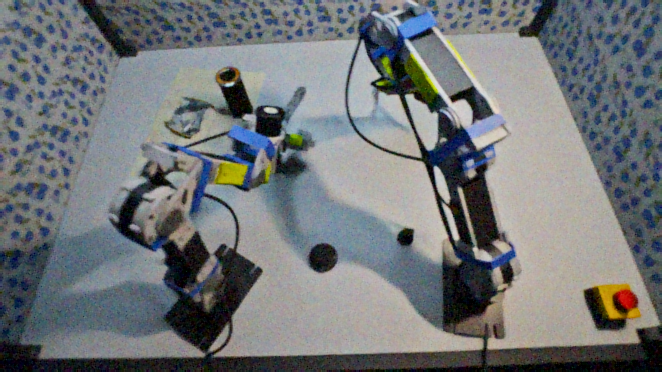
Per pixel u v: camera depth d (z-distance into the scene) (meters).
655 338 0.685
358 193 0.895
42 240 0.833
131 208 0.444
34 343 0.755
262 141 0.673
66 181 0.917
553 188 0.878
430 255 0.812
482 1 1.046
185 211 0.499
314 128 0.997
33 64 0.824
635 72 0.760
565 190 0.874
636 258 0.778
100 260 0.839
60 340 0.756
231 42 1.162
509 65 1.080
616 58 0.812
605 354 0.702
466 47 1.124
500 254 0.618
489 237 0.627
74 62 0.960
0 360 1.516
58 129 0.896
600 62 0.863
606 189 0.863
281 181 0.921
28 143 0.805
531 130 0.963
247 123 0.856
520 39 1.132
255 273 0.799
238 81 0.903
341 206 0.880
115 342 0.751
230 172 0.582
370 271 0.801
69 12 0.945
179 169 0.463
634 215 0.780
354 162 0.939
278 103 1.046
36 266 0.813
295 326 0.752
